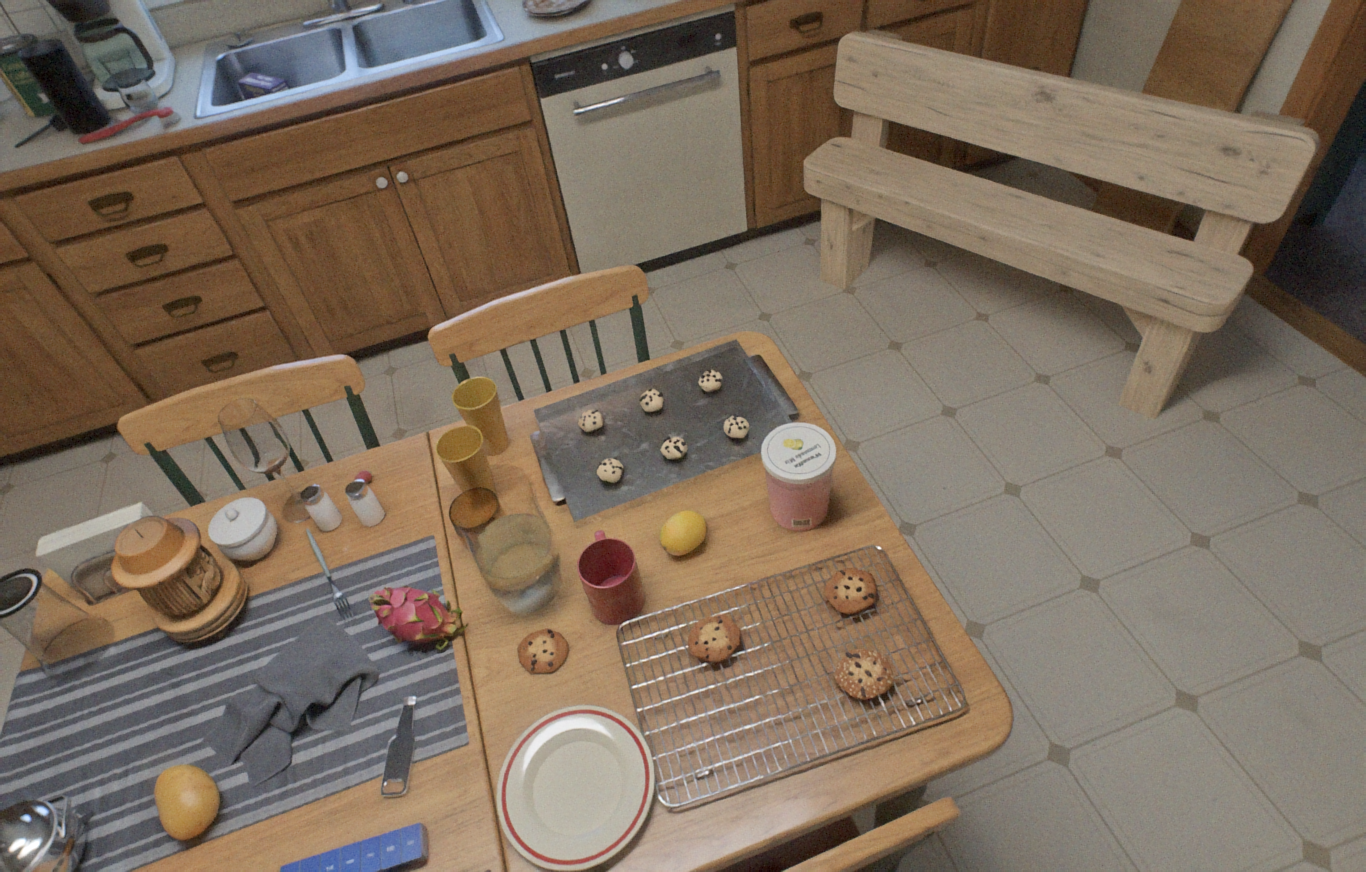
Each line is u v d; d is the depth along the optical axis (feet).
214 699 3.821
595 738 3.457
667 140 8.424
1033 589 6.424
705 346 5.091
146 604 4.241
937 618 3.688
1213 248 6.660
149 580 3.656
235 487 8.158
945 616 3.690
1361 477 6.771
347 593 4.142
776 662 3.635
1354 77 7.038
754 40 8.011
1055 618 6.240
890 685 3.425
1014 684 5.934
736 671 3.628
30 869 3.162
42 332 7.648
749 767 3.339
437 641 3.897
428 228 8.204
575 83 7.716
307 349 8.735
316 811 3.416
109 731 3.773
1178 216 8.364
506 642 3.855
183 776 3.394
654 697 3.589
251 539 4.207
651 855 3.156
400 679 3.783
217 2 8.048
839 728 3.347
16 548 7.939
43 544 4.038
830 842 3.938
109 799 3.554
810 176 8.233
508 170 8.080
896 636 3.652
